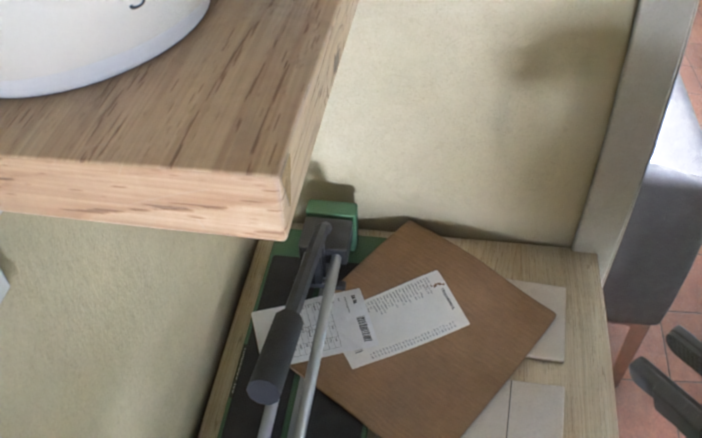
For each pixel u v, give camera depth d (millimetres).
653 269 1295
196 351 655
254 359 704
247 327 755
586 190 782
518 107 713
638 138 703
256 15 171
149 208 134
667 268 1286
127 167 127
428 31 664
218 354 734
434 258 796
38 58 135
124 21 140
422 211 843
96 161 127
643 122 687
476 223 845
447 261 793
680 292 1877
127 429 489
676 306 1839
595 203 779
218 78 148
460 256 800
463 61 683
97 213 137
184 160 127
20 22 127
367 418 650
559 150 746
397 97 727
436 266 787
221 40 161
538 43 654
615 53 647
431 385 688
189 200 131
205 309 677
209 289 686
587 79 675
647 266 1292
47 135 134
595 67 663
